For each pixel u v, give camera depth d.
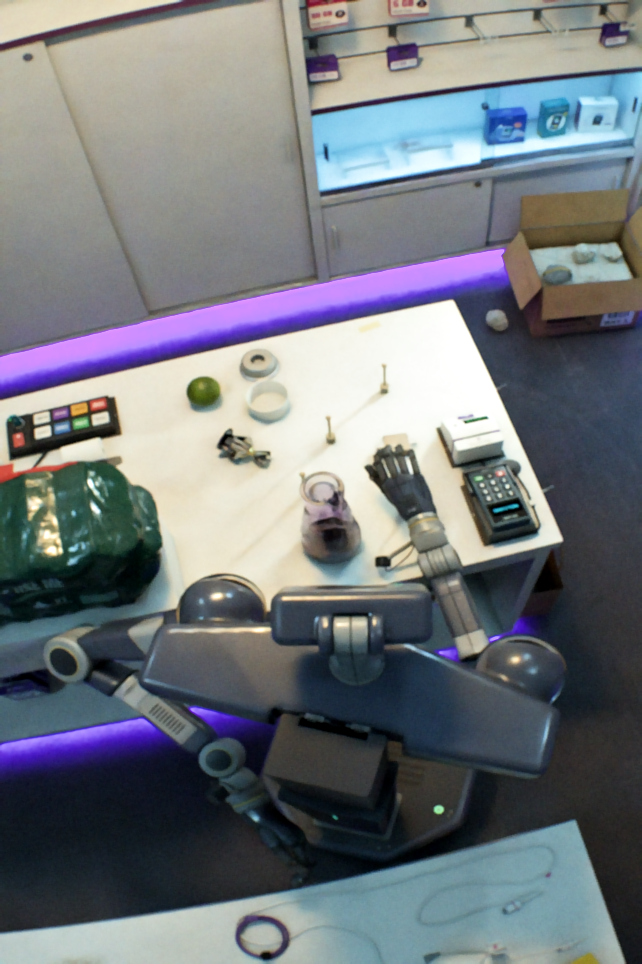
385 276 3.184
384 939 1.347
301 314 3.115
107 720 2.318
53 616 1.562
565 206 2.832
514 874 1.393
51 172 2.310
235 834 2.269
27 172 2.285
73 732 2.426
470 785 2.083
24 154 2.224
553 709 1.130
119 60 2.049
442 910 1.368
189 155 2.415
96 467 1.477
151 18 1.955
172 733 1.401
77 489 1.439
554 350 2.994
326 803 1.346
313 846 2.030
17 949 1.344
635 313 2.951
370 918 1.367
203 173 2.493
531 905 1.363
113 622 1.577
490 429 1.807
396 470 1.708
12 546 1.403
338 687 1.157
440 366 1.977
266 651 1.186
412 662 1.169
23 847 2.256
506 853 1.413
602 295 2.805
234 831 2.274
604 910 1.348
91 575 1.428
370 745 1.091
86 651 1.421
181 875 2.214
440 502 1.814
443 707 1.137
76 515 1.419
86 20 1.887
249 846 2.252
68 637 1.432
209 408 1.951
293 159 2.528
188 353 3.056
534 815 2.258
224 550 1.784
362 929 1.358
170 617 1.360
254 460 1.882
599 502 2.709
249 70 2.186
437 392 1.944
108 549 1.403
